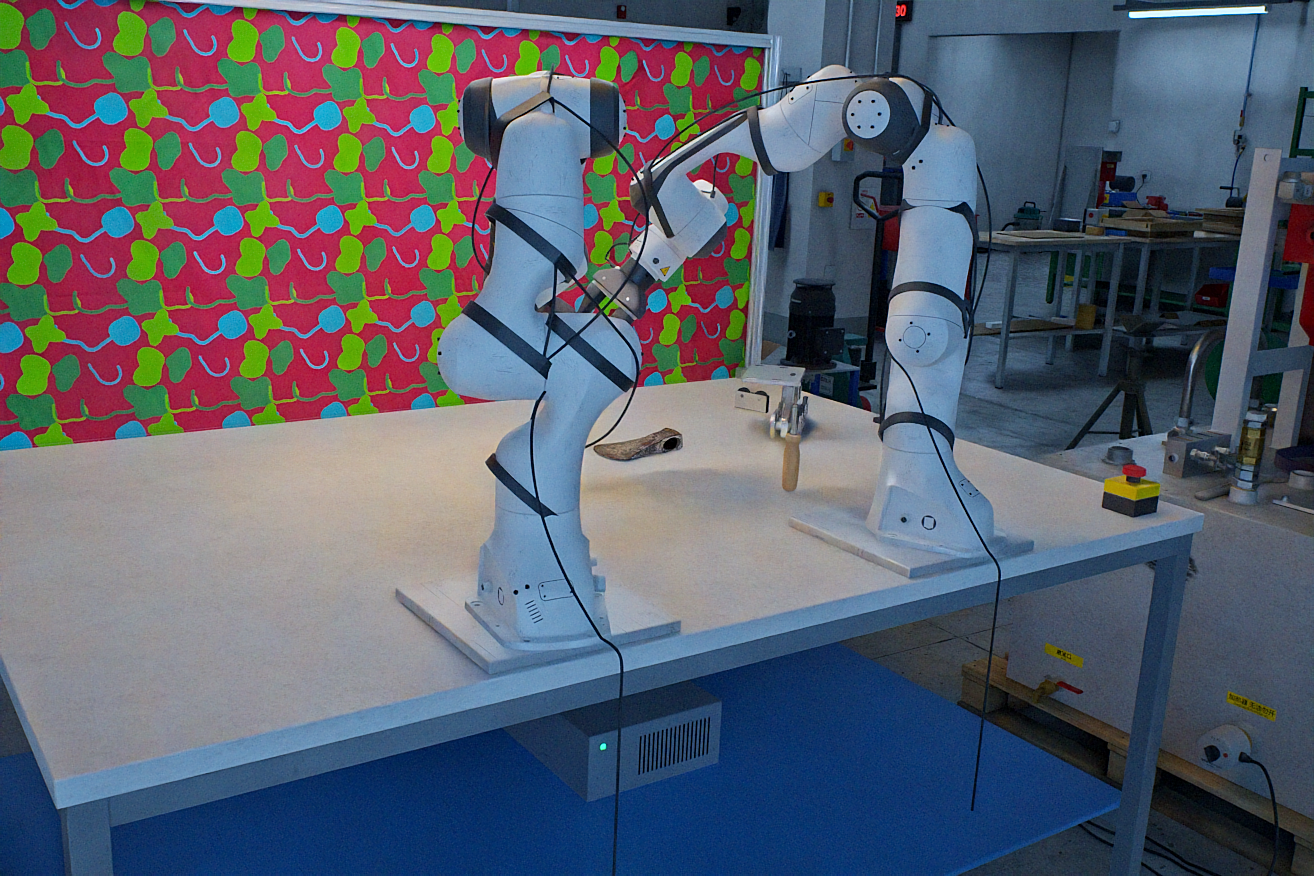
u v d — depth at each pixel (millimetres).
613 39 2874
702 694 2531
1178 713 2869
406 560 1892
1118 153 8618
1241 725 2730
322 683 1485
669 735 2450
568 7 13868
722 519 2146
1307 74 9655
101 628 1609
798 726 2706
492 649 1557
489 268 1975
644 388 3125
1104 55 15329
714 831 2297
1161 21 10641
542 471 1606
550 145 1568
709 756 2522
